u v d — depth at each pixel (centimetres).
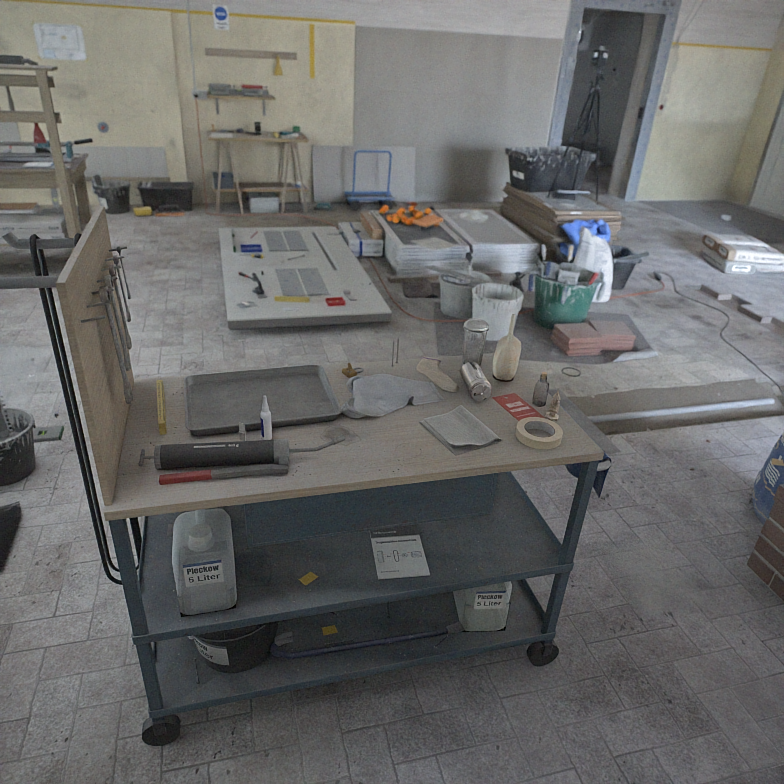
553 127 764.3
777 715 194.0
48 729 178.1
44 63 606.3
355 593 172.1
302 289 451.3
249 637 173.1
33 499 261.9
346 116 702.1
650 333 450.6
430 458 157.1
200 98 652.2
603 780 174.0
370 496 151.2
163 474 145.9
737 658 211.6
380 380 184.0
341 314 417.1
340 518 152.1
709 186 865.7
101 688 189.8
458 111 729.5
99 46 610.9
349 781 170.1
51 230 466.0
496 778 172.9
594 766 177.2
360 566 180.9
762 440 332.8
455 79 711.6
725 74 792.7
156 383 175.5
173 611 163.6
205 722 182.3
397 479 150.1
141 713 183.6
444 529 196.4
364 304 433.4
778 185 808.3
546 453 161.8
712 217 780.5
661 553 253.8
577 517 174.1
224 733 179.8
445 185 768.2
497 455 159.8
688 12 743.4
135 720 181.7
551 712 190.8
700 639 217.6
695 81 787.0
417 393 184.9
